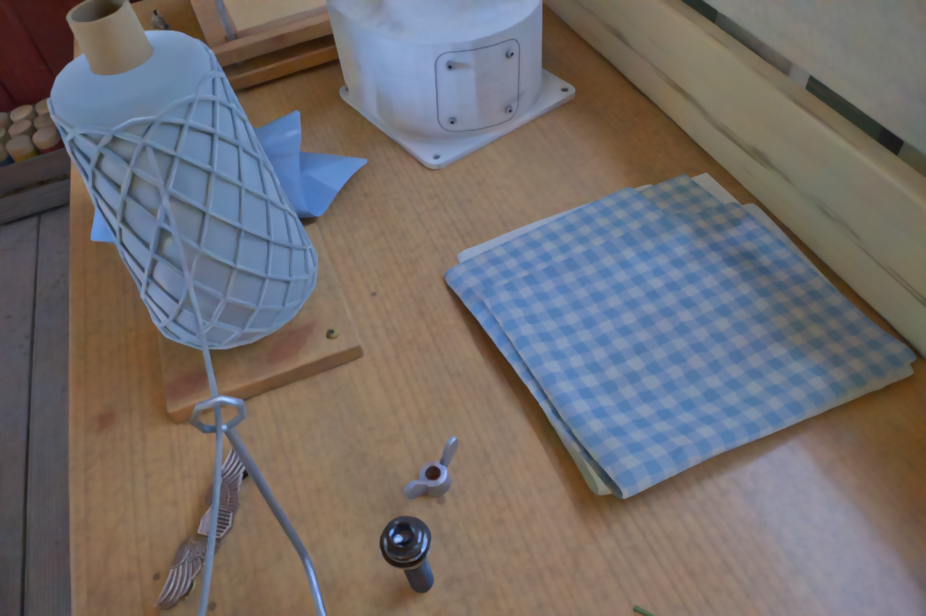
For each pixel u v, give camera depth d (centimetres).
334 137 46.7
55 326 136.0
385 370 33.5
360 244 39.5
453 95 41.6
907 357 30.5
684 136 43.5
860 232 32.2
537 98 46.2
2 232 157.4
